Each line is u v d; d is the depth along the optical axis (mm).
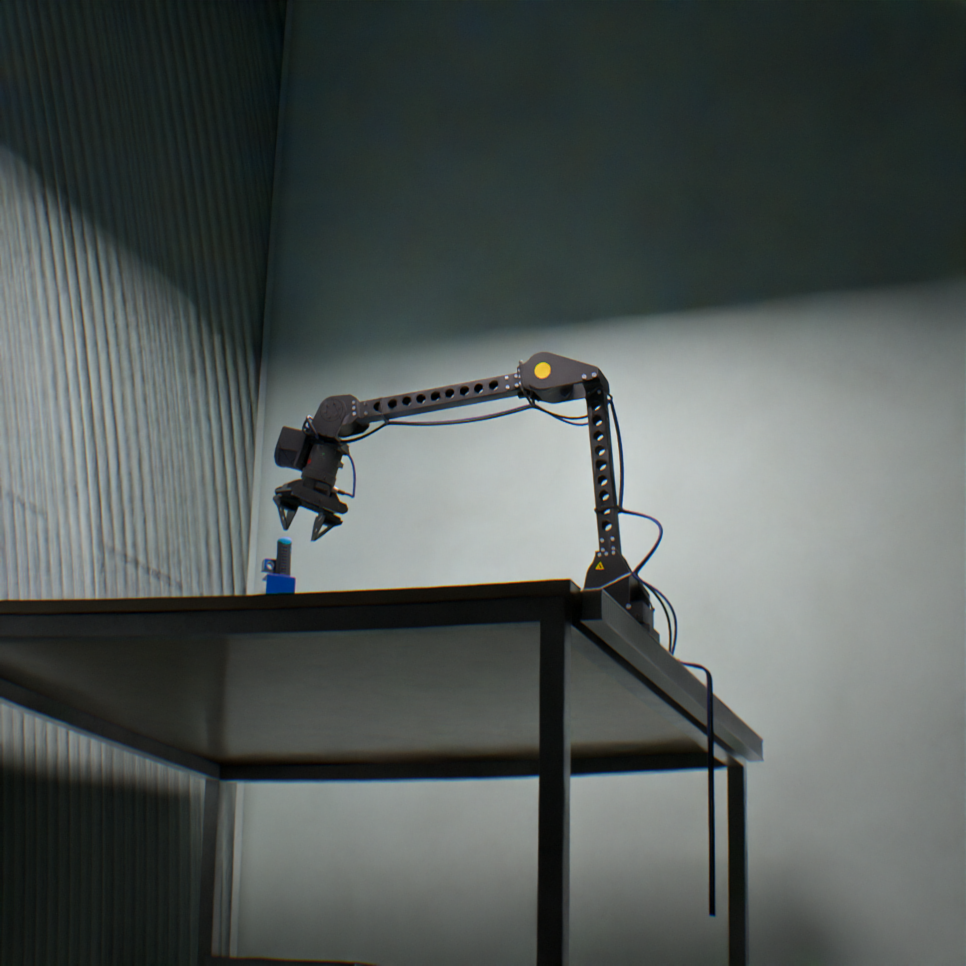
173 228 4357
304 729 3457
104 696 3241
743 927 3439
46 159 3863
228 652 2848
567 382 3304
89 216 3996
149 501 4035
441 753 3672
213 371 4432
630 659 2706
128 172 4192
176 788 3906
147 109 4325
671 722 3146
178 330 4299
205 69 4648
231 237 4642
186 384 4292
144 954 3631
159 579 4014
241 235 4698
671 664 2869
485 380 3381
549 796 2340
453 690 3071
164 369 4204
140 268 4175
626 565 3114
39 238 3788
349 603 2539
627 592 3089
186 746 3704
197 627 2595
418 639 2724
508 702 3161
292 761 3825
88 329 3915
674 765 3643
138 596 3914
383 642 2748
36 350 3706
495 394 3367
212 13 4734
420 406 3393
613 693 3082
